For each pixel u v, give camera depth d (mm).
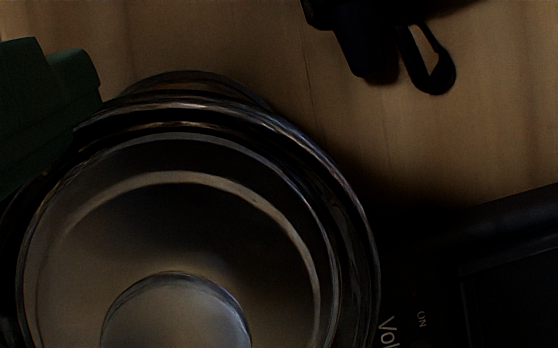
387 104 262
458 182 272
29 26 241
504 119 269
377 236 258
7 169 73
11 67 80
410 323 246
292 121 259
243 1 249
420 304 245
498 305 249
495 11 261
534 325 253
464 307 239
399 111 264
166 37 248
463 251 243
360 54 237
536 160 275
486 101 267
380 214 270
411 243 244
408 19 252
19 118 78
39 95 85
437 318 247
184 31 248
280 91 257
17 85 80
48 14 241
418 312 246
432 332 248
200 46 250
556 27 265
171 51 249
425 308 246
